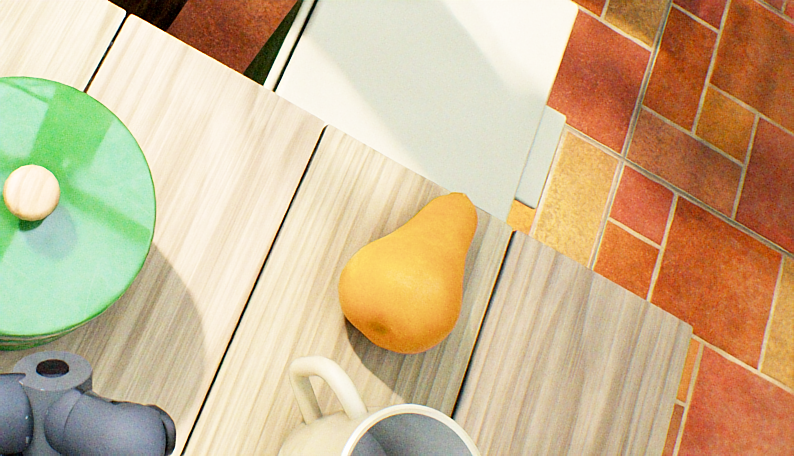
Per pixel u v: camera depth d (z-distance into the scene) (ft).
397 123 2.988
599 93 5.354
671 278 5.151
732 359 5.120
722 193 5.394
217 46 4.808
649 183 5.280
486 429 1.920
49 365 0.602
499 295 2.010
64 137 1.562
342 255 1.939
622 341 2.057
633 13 5.573
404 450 1.769
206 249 1.867
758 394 5.100
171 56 1.958
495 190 3.016
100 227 1.538
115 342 1.773
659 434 2.021
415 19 3.109
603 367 2.028
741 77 5.660
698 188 5.359
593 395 2.004
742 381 5.096
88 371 0.600
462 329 1.965
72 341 1.753
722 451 4.950
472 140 3.043
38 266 1.495
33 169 1.457
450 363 1.938
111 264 1.527
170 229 1.859
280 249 1.908
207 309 1.836
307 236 1.930
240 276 1.871
